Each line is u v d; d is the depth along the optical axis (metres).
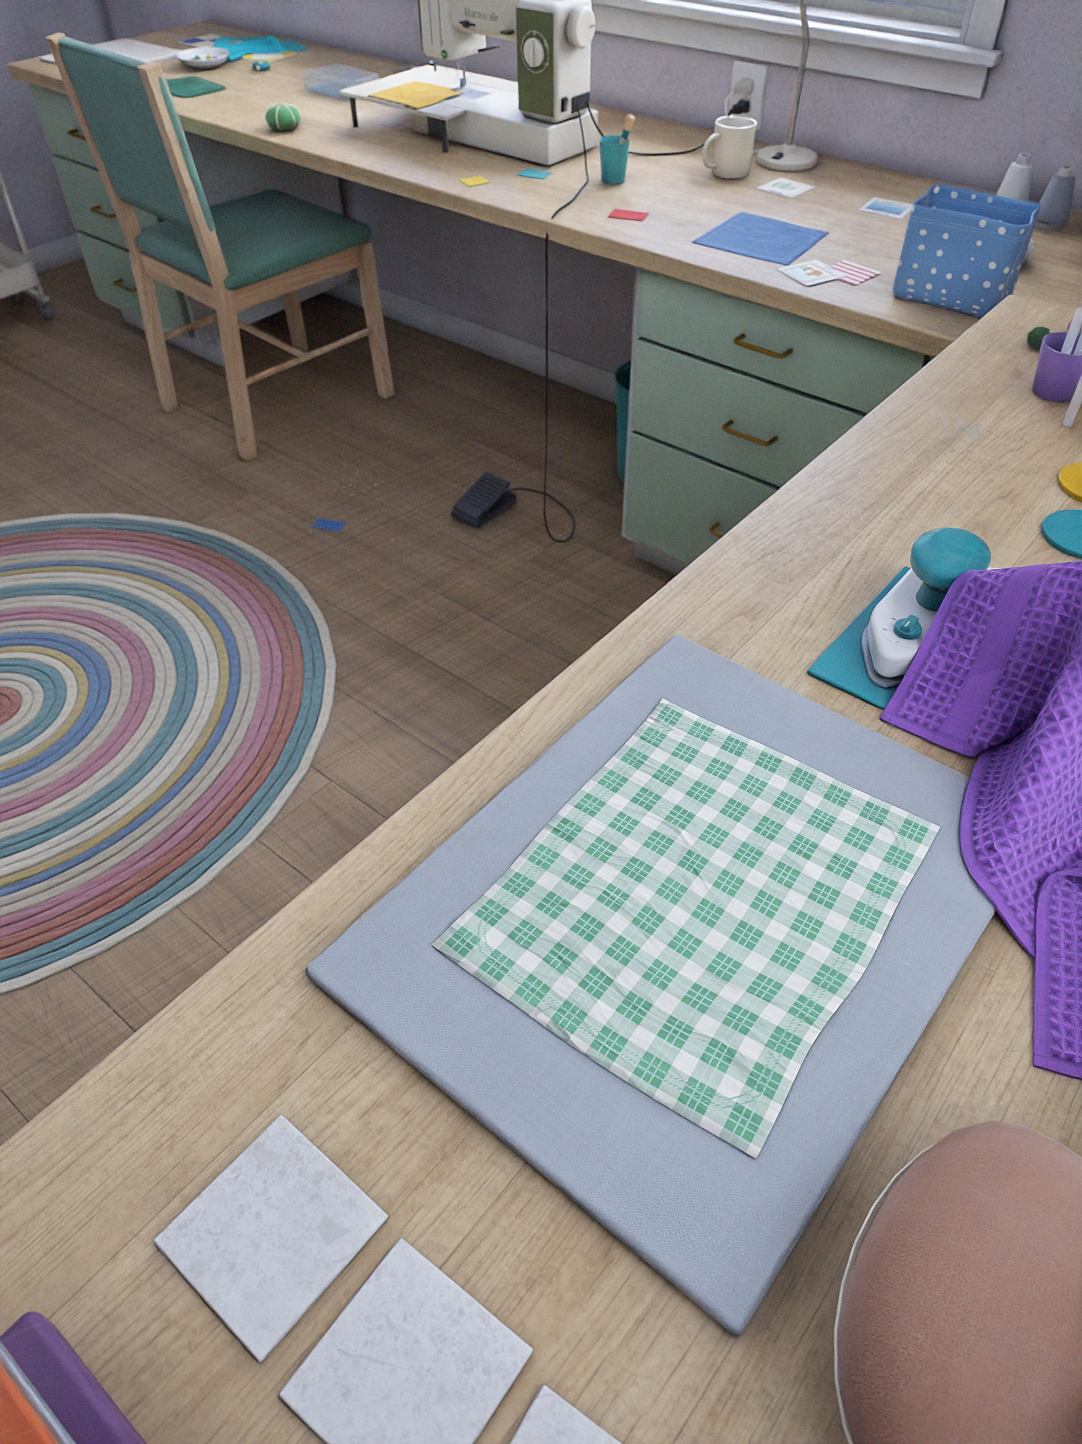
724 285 1.759
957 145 2.021
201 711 2.062
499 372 3.092
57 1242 0.552
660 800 0.752
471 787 0.780
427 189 2.070
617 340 2.833
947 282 1.608
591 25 2.008
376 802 1.892
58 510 2.582
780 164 2.106
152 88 2.113
